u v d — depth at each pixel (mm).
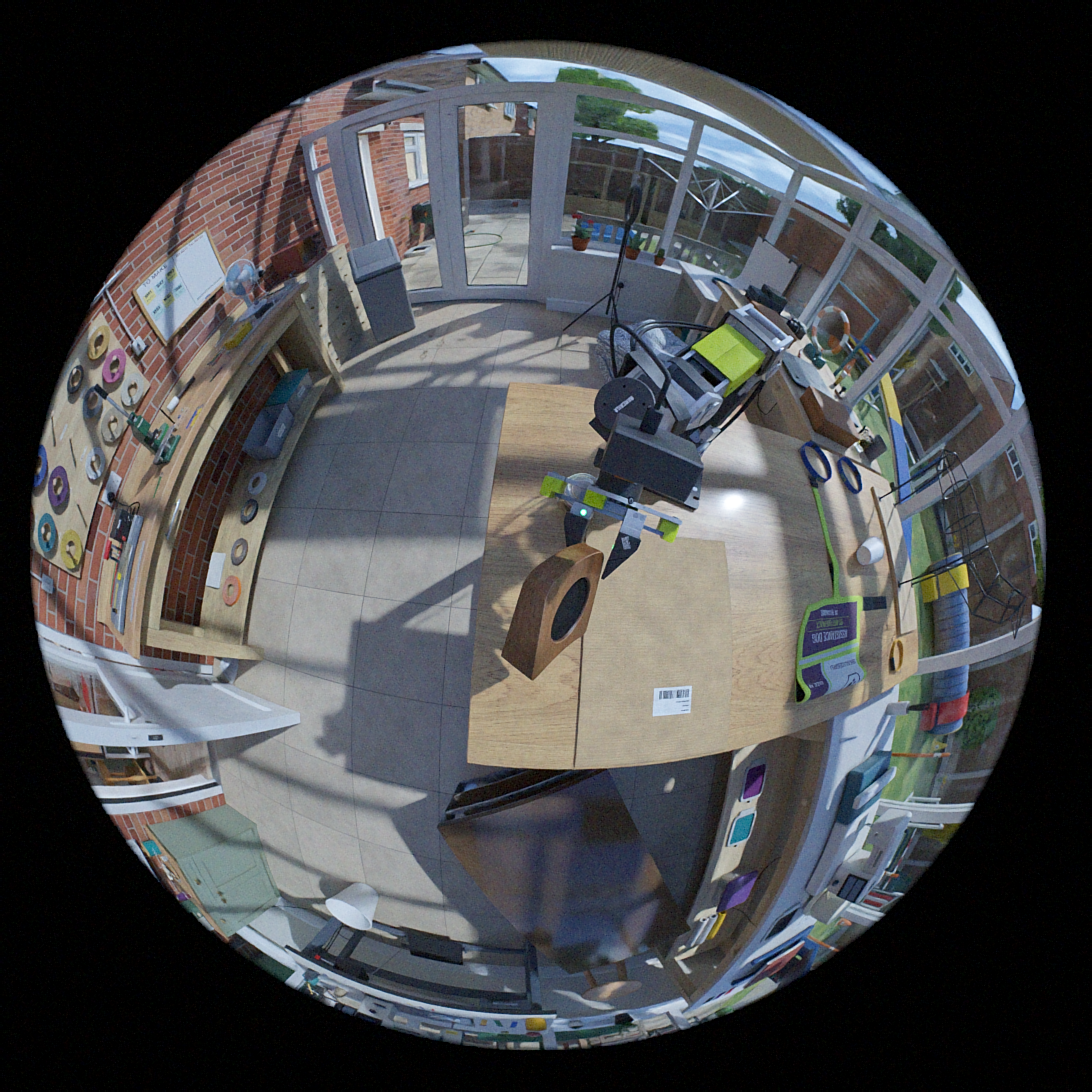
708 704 477
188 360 714
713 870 783
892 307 1669
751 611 541
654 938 489
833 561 575
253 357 912
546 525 577
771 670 502
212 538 1218
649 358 275
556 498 596
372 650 1306
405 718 1216
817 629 529
